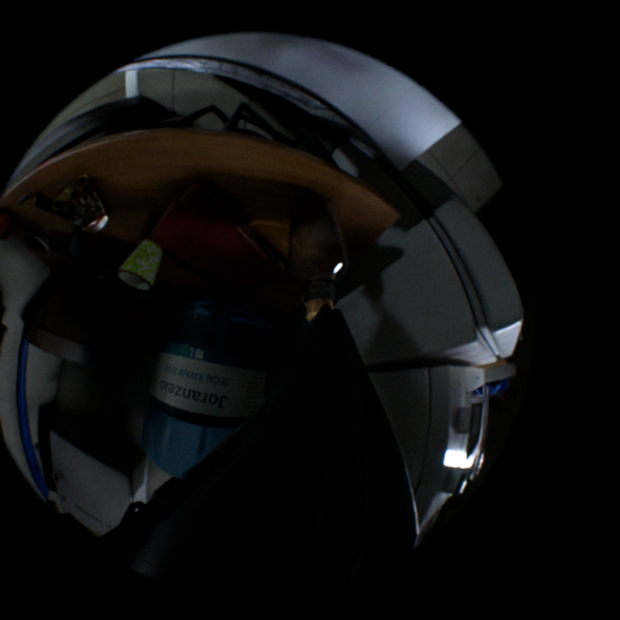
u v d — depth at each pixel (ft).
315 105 0.751
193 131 0.216
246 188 0.347
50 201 0.267
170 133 0.207
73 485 0.449
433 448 0.312
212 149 0.253
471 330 0.264
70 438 0.700
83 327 0.864
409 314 0.544
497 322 0.168
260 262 0.569
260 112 1.132
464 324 0.294
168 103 0.904
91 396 1.158
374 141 0.210
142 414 1.272
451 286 0.354
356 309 0.919
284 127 1.290
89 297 0.945
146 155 0.246
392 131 0.164
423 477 0.277
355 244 0.449
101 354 1.035
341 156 1.221
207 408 0.672
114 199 0.357
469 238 0.257
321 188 0.313
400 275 0.614
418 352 0.470
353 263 1.009
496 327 0.171
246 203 0.391
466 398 0.376
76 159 0.179
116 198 0.355
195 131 0.217
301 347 0.184
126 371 1.373
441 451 0.271
